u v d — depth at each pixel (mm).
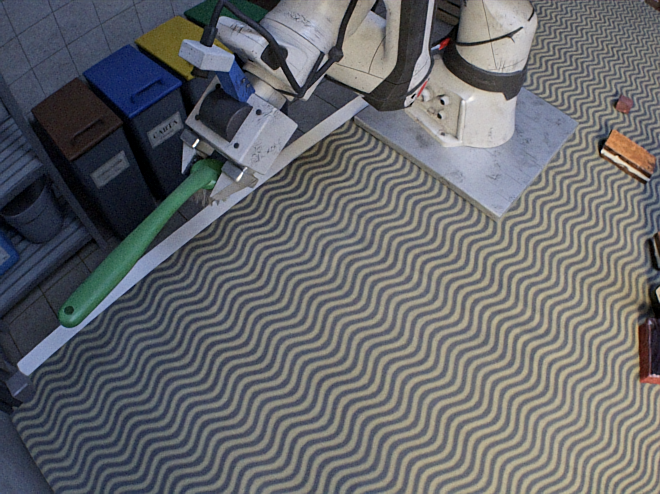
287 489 504
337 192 723
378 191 723
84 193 1800
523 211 699
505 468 506
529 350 583
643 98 850
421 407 552
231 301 632
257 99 461
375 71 520
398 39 457
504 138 744
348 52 524
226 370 582
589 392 547
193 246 679
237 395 565
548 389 554
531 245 667
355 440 533
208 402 560
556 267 646
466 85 677
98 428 538
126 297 637
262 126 456
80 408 551
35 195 1637
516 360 577
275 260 664
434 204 708
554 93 845
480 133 726
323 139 782
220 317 620
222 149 469
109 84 1448
